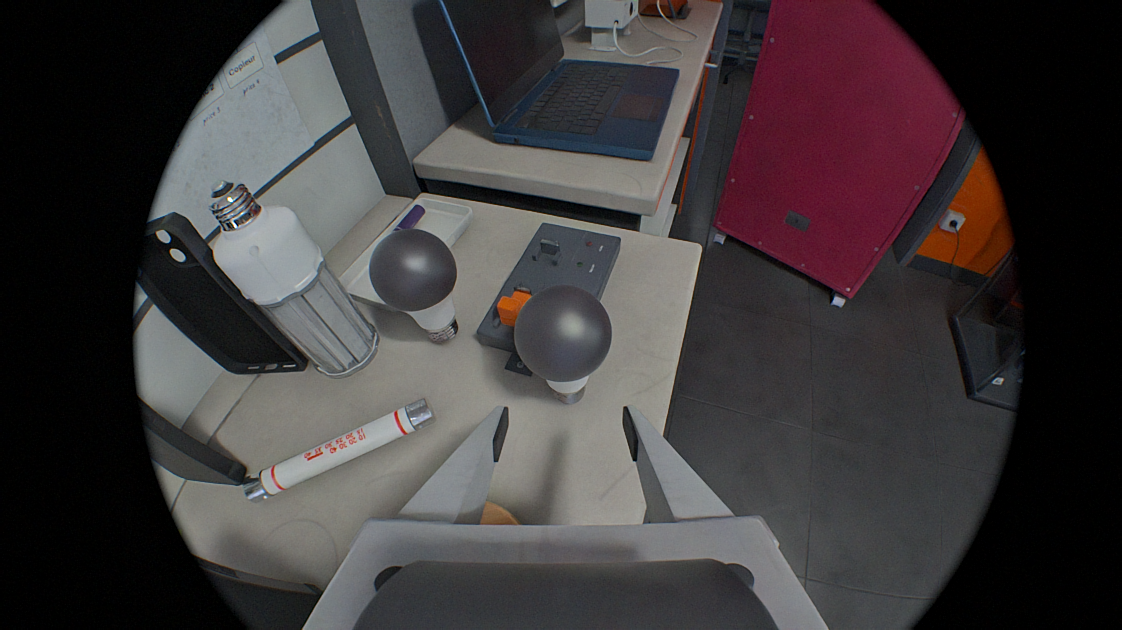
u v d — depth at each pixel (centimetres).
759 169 139.8
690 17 96.2
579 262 35.5
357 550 6.7
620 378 30.6
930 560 92.9
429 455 27.2
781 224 147.4
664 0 109.9
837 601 90.3
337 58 33.3
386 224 43.1
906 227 160.6
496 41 49.6
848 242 132.2
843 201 124.8
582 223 42.2
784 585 6.1
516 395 29.9
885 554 96.0
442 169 51.2
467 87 60.8
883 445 115.2
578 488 25.6
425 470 26.5
